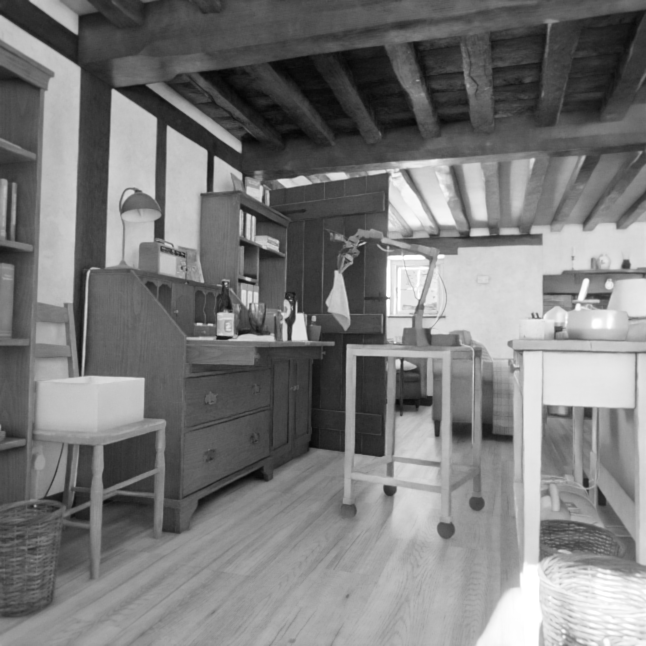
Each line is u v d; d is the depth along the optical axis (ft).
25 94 6.051
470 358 15.892
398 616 5.279
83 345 7.897
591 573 4.211
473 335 22.075
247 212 12.462
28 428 5.879
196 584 5.880
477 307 22.069
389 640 4.853
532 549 4.474
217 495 9.204
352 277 12.835
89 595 5.587
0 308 5.786
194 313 9.596
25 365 5.914
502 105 10.670
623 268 20.300
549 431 16.556
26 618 5.112
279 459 11.314
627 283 10.064
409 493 9.542
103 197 8.460
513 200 17.781
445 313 22.427
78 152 7.968
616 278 20.570
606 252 20.786
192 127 10.858
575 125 10.833
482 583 6.035
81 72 8.004
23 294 5.957
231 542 7.105
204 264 11.065
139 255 8.766
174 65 7.905
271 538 7.273
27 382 5.898
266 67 8.788
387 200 12.452
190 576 6.074
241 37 7.273
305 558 6.631
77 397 6.287
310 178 14.713
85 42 7.901
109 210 8.617
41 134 6.012
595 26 7.963
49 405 6.352
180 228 10.519
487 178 14.476
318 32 7.027
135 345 7.722
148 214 8.401
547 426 17.547
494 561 6.648
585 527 5.401
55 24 7.524
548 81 9.086
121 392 6.699
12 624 5.002
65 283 7.761
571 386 4.458
